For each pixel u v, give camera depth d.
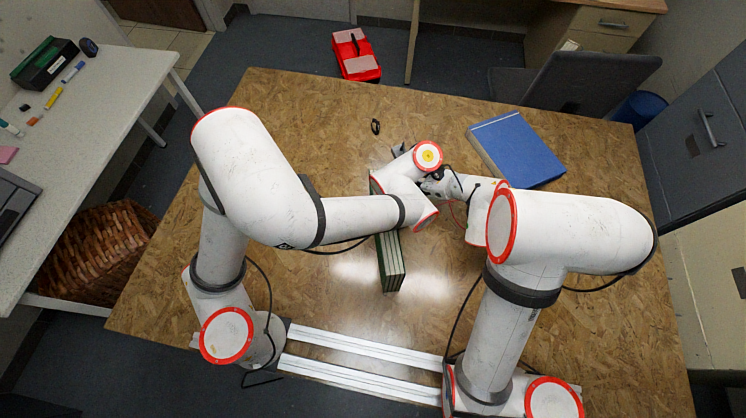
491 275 0.476
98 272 1.310
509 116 1.192
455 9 2.431
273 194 0.398
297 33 2.623
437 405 0.770
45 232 0.988
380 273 0.930
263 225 0.398
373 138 1.204
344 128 1.226
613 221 0.396
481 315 0.529
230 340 0.637
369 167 1.142
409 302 0.924
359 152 1.173
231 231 0.537
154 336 0.876
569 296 0.933
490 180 0.794
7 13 1.209
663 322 0.899
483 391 0.563
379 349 0.835
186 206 1.065
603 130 1.230
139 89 1.282
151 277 0.953
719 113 0.985
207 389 1.433
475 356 0.554
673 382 0.827
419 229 0.744
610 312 0.912
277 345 0.789
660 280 0.956
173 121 2.174
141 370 1.465
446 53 2.514
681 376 0.834
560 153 1.177
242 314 0.661
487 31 2.539
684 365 0.846
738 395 1.315
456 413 0.582
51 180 1.078
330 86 1.332
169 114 2.157
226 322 0.653
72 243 1.339
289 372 0.838
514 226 0.397
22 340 1.442
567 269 0.424
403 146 0.876
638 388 0.821
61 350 1.500
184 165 2.004
